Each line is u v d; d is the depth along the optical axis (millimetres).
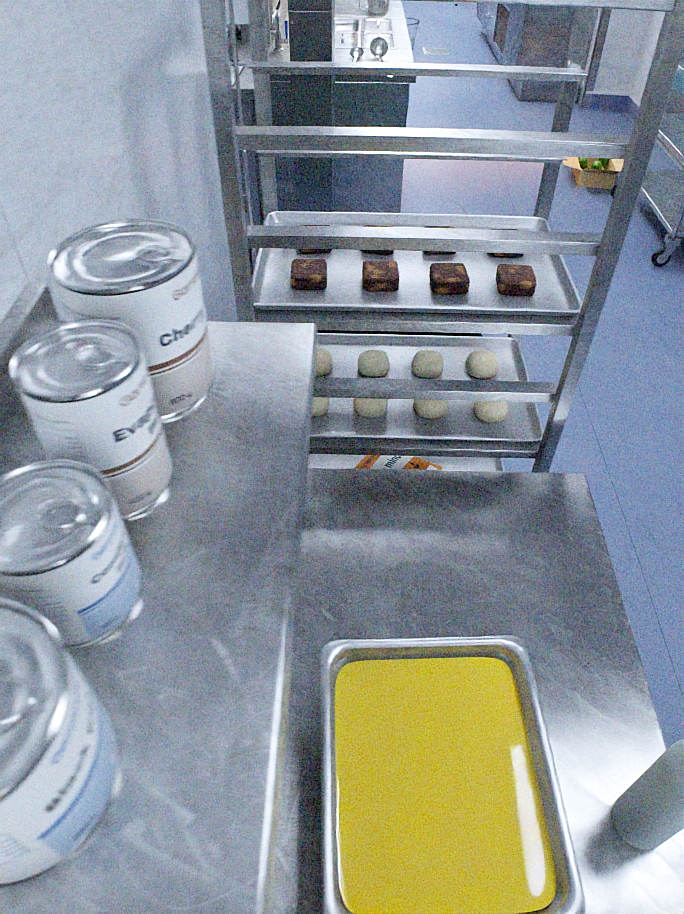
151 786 321
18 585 325
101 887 289
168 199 1011
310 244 932
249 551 422
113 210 781
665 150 4536
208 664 368
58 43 613
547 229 1201
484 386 1130
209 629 383
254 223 3032
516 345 1421
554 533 1035
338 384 1132
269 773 327
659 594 2000
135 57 832
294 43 2380
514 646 828
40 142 590
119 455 402
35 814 258
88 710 290
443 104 5142
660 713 1737
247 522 439
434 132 830
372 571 985
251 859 299
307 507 1071
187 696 354
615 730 816
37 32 570
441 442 1234
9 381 515
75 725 271
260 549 423
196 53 1147
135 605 390
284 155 1172
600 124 4884
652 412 2586
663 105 757
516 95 5335
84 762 282
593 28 4824
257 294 1061
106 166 753
